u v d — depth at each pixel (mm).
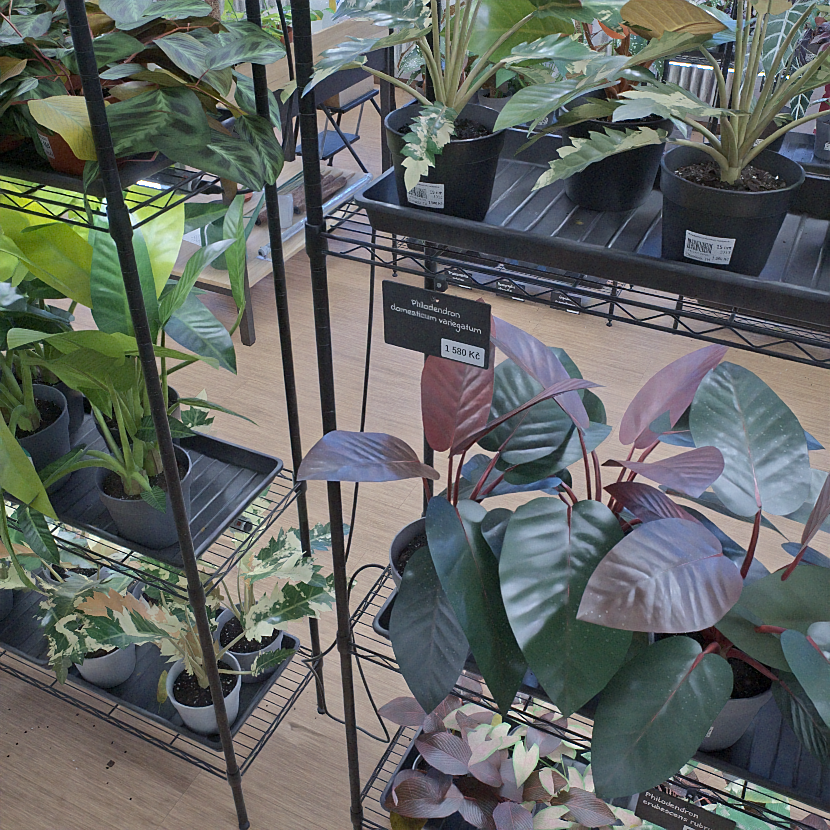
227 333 1322
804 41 2854
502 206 1057
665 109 693
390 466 1129
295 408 1546
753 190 849
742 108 846
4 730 2007
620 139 814
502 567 1132
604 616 926
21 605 2048
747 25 795
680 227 867
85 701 2068
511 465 1313
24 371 1444
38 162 1171
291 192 3760
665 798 1246
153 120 1020
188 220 1571
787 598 1110
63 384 1656
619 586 951
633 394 3064
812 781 1218
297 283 3706
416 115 1020
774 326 3414
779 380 3134
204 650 1496
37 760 1947
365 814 1848
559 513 1198
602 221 1023
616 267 897
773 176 900
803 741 1126
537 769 1702
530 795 1579
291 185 3926
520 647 1085
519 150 962
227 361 1290
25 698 2075
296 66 909
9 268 1436
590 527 1177
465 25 882
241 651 1816
